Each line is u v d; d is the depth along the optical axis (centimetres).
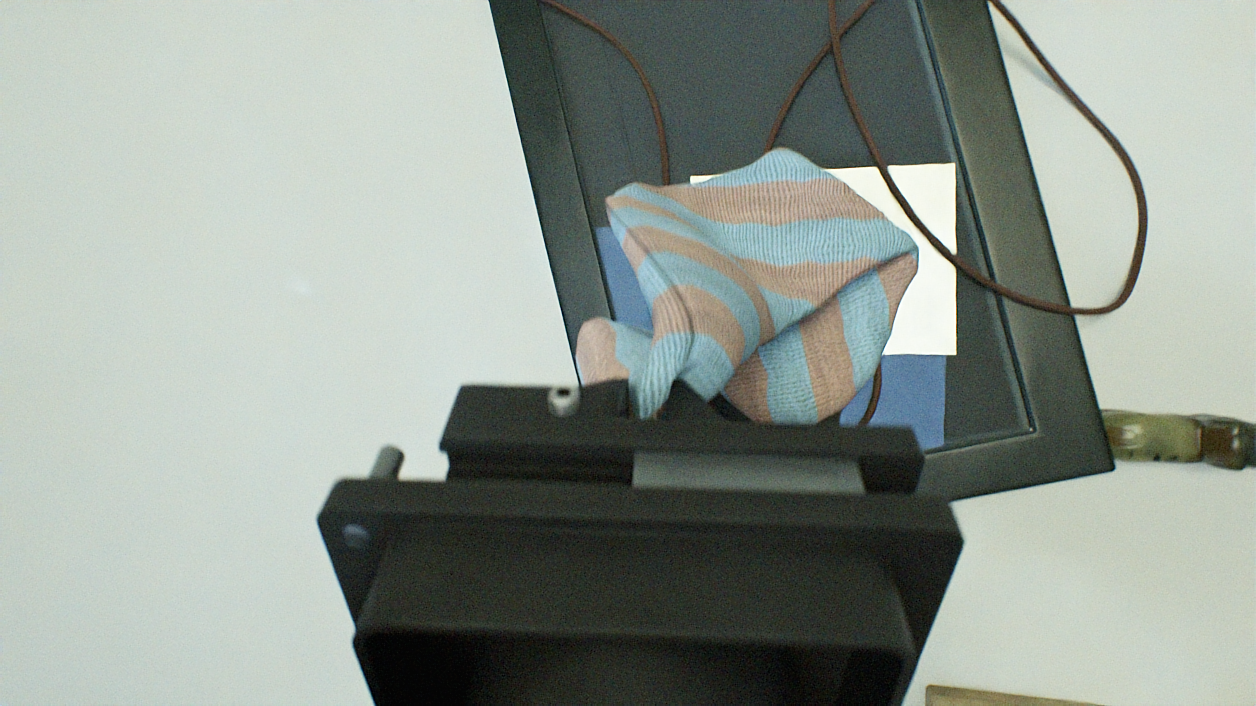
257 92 41.9
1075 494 32.5
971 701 32.2
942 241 32.7
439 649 14.3
